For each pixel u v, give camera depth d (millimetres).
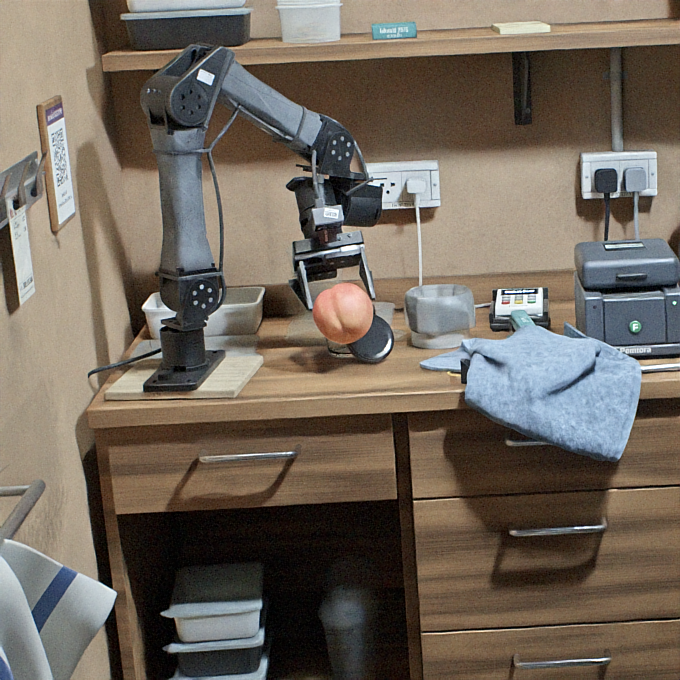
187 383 2322
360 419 2337
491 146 2766
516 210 2798
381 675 2615
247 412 2313
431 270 2822
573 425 2281
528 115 2749
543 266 2827
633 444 2361
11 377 2004
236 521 2910
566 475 2371
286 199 2779
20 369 2048
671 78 2744
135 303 2818
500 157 2771
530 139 2764
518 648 2446
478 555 2402
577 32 2503
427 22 2704
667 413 2350
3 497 1941
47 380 2181
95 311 2498
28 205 2060
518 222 2804
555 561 2409
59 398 2242
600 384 2311
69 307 2329
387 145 2759
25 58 2154
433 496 2374
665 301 2398
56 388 2228
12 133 2069
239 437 2339
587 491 2381
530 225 2806
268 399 2313
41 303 2170
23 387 2057
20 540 2006
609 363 2336
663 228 2815
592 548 2405
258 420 2332
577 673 2461
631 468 2372
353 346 2457
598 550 2406
